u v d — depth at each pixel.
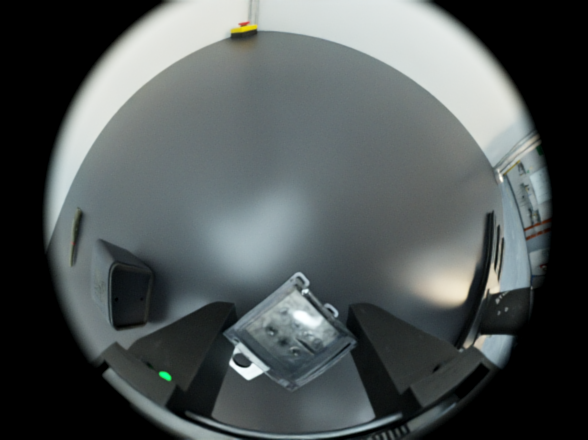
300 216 0.150
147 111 0.188
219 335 0.064
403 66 0.284
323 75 0.228
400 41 0.202
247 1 0.175
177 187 0.149
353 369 0.111
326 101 0.202
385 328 0.066
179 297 0.119
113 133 0.174
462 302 0.133
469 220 0.171
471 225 0.169
